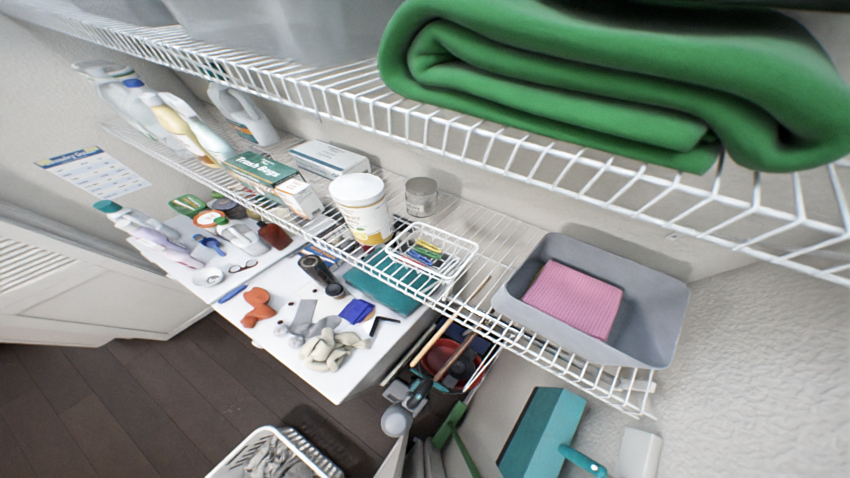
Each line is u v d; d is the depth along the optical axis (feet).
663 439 1.259
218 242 3.719
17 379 5.188
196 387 5.158
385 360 3.258
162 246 2.992
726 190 1.310
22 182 3.128
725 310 1.474
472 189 2.317
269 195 2.293
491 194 2.241
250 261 3.637
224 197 3.995
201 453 4.502
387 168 2.750
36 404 4.920
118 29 1.545
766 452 0.916
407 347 4.586
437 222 3.153
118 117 3.390
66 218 3.613
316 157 2.466
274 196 2.242
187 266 3.398
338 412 4.932
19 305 3.463
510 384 3.619
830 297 1.081
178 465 4.394
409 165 2.508
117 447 4.532
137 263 4.487
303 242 3.888
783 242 1.370
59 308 3.843
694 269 1.795
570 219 2.008
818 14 0.800
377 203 1.603
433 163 2.302
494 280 3.682
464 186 2.340
